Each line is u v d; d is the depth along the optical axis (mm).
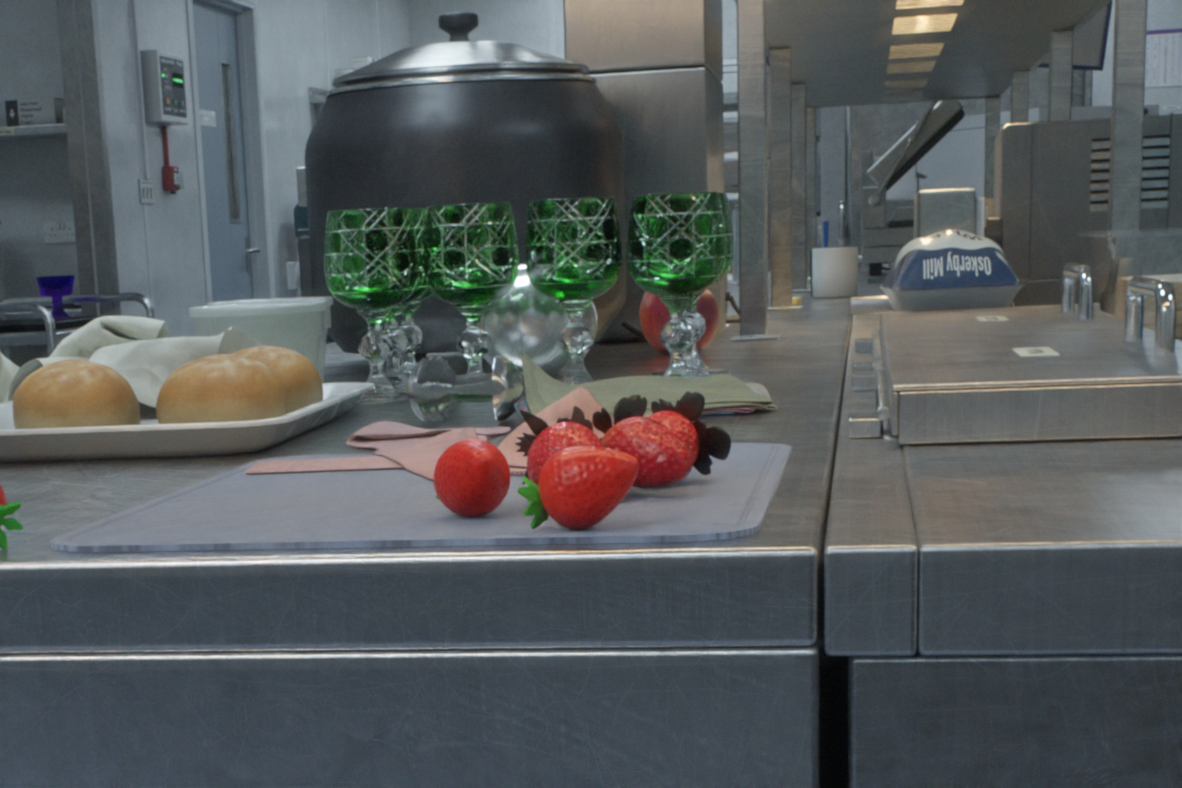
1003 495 968
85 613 910
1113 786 846
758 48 2317
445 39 12490
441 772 896
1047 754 848
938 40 3128
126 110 7734
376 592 882
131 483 1201
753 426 1361
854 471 1089
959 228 2302
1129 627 826
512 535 894
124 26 7709
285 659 897
